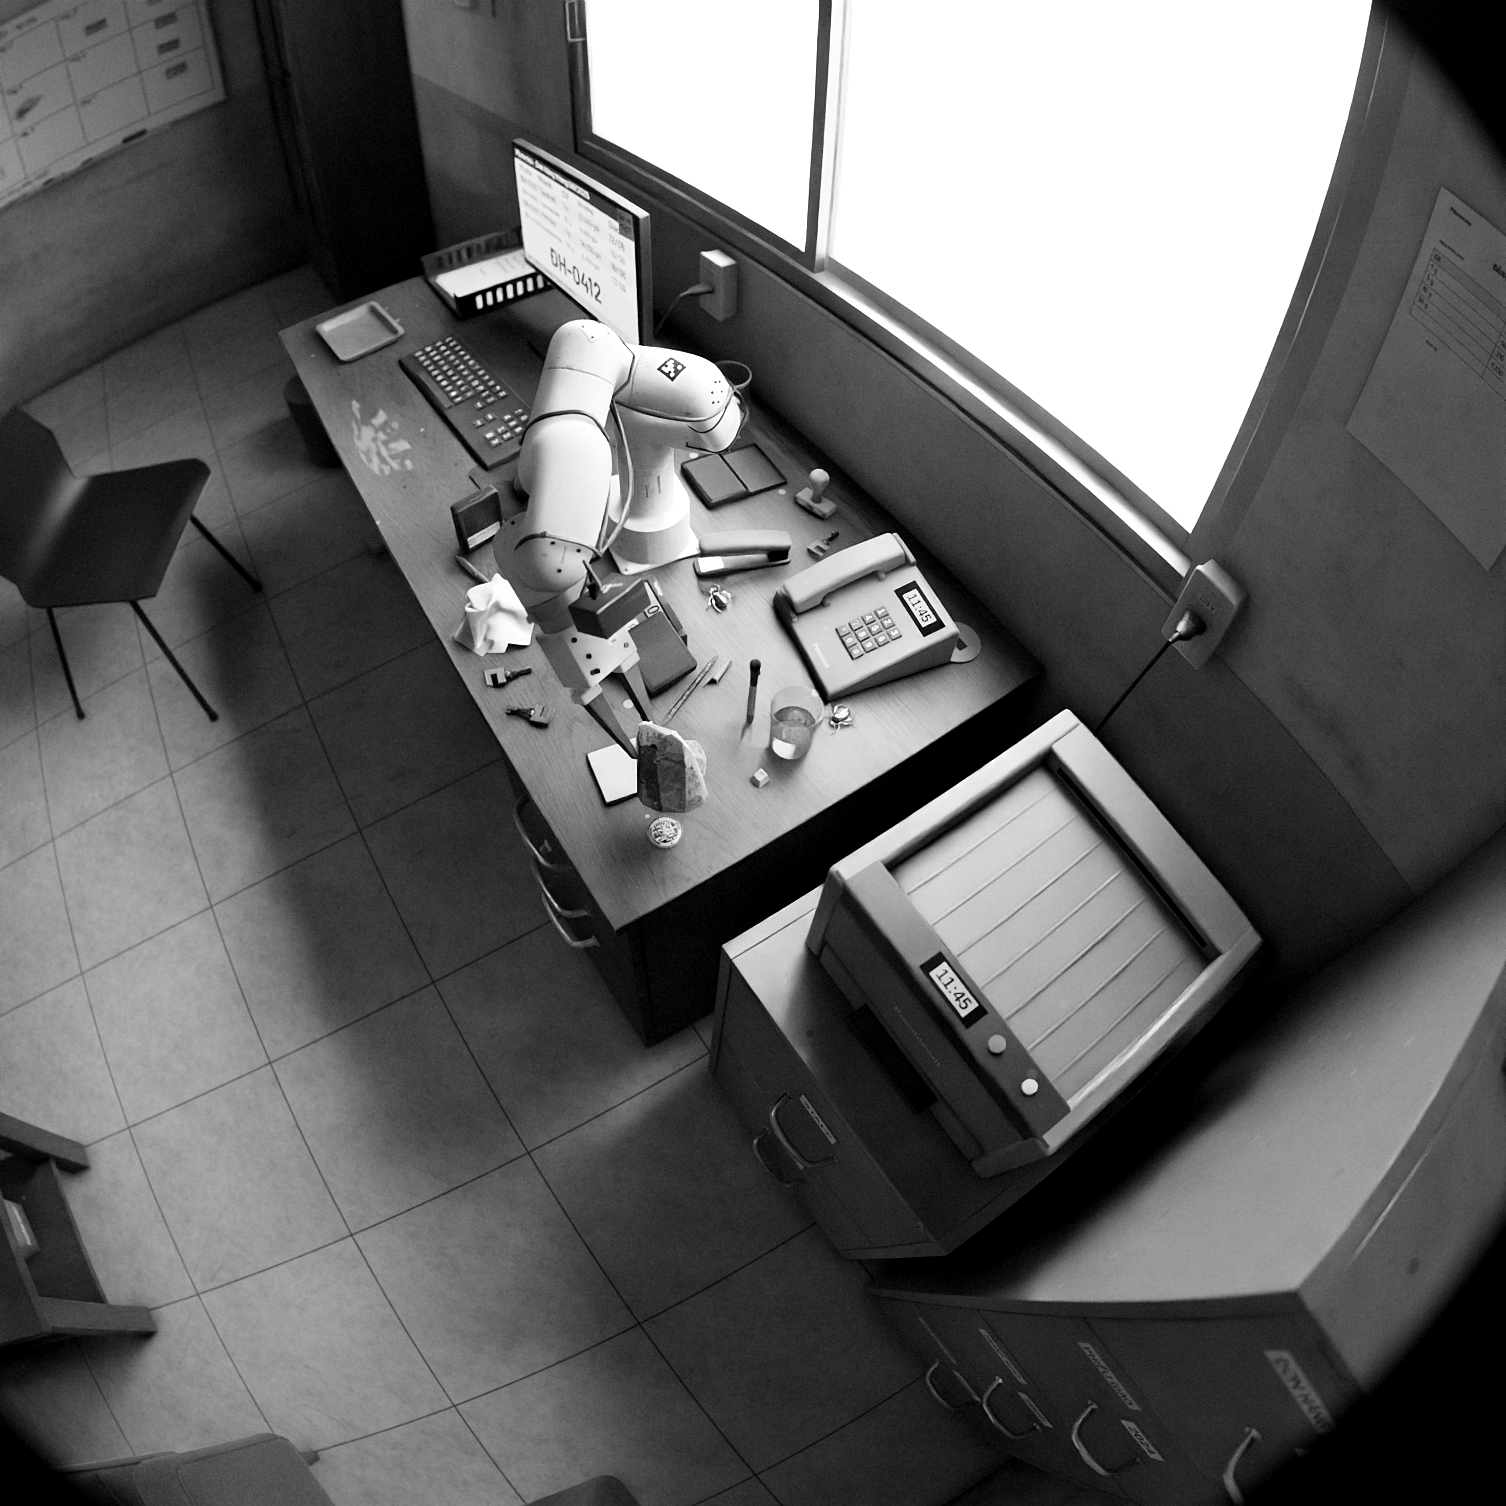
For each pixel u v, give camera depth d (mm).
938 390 1222
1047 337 1040
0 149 2213
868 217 1212
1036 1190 1190
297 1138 1547
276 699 2160
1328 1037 665
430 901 1856
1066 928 870
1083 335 984
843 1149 1015
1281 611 840
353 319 1861
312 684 2185
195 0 2273
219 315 3326
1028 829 939
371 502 1496
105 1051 1616
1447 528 591
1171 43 626
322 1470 1114
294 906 1843
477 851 1924
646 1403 1255
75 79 2216
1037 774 978
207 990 1720
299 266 3523
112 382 3106
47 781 2018
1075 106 791
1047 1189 1135
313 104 2299
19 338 2883
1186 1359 428
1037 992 830
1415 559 642
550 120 1791
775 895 1339
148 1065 1608
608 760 1187
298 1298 1346
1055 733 973
